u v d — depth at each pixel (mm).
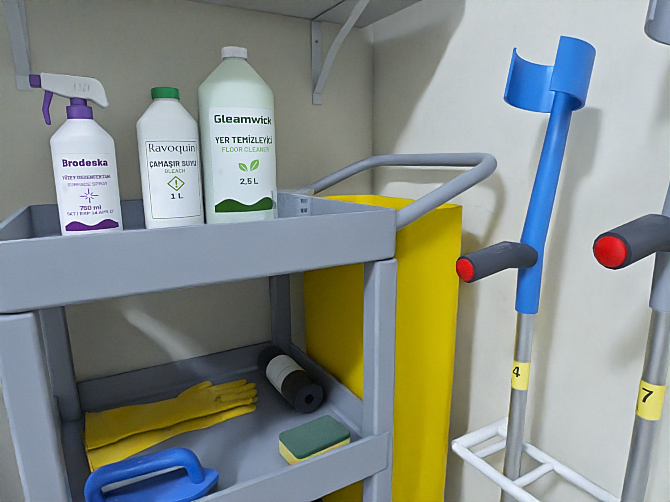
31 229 682
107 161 635
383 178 1032
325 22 941
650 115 534
